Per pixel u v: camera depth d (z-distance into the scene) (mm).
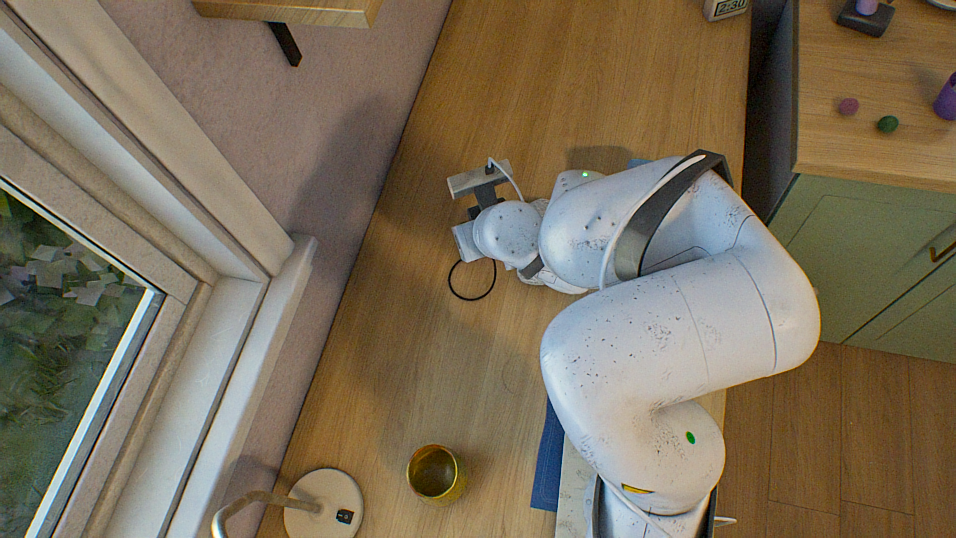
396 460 936
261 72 737
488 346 1001
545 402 948
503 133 1194
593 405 345
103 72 504
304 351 975
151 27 558
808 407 1607
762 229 369
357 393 992
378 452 945
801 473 1537
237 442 753
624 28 1282
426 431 951
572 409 350
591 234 428
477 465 918
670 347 341
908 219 1038
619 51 1254
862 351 1654
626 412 349
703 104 1168
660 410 394
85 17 472
